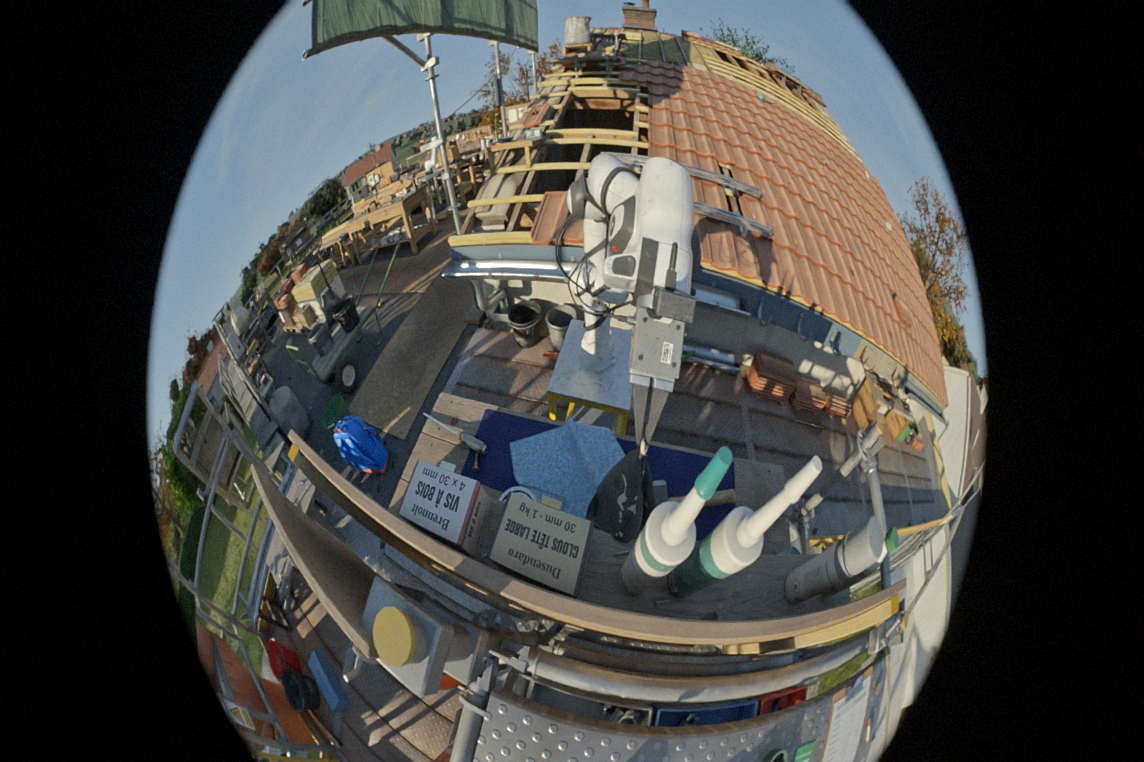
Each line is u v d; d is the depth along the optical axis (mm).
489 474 770
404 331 2642
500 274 1709
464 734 305
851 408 1717
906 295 1007
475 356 2322
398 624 181
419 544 259
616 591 373
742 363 2118
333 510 1533
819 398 1710
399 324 2751
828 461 1492
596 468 757
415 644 178
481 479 762
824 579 224
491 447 819
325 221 5119
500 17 1369
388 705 854
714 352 2075
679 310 257
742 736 242
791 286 1287
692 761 242
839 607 157
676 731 302
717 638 190
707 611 335
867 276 1172
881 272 1150
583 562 339
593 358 1201
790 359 1881
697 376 2055
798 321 1389
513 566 340
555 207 1700
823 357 1698
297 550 217
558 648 782
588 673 384
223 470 805
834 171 1545
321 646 932
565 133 2059
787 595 306
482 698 356
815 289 1236
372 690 881
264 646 600
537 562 342
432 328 2604
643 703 616
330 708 680
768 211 1481
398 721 810
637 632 208
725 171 1697
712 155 1654
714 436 1751
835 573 204
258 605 632
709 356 2090
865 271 1190
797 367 1895
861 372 1537
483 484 753
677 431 1806
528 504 389
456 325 2584
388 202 3505
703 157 1706
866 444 532
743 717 489
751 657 947
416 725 824
